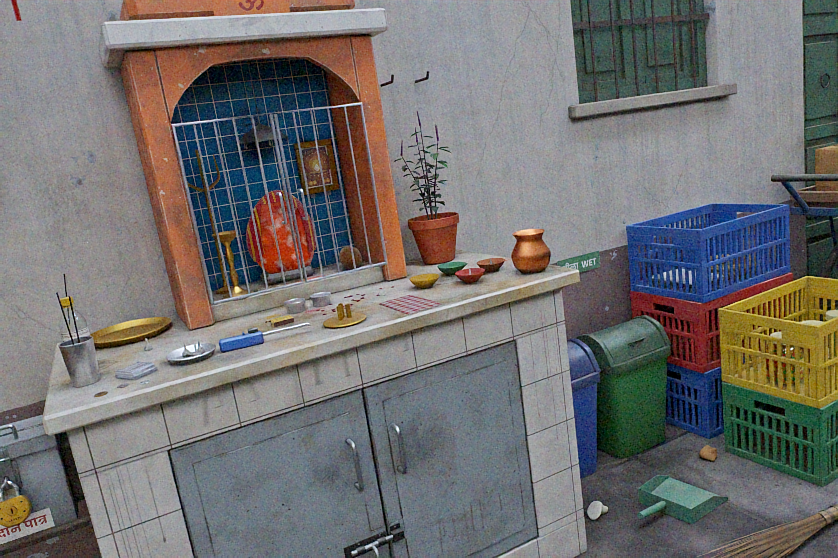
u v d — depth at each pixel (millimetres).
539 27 2429
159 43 1578
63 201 1796
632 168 2729
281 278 1943
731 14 2877
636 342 2473
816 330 2050
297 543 1564
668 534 2039
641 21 2691
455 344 1694
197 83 1882
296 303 1749
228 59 1688
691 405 2604
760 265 2781
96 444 1329
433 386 1681
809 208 2832
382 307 1687
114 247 1869
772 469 2302
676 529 2057
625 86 2732
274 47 1737
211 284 1974
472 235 2413
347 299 1835
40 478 1362
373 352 1589
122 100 1830
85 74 1781
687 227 2860
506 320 1759
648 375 2481
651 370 2484
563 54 2494
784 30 3048
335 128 2082
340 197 2125
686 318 2512
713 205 2914
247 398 1460
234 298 1759
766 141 3093
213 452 1445
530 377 1822
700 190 2931
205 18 1616
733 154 3000
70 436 1305
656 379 2507
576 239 2641
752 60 2976
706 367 2506
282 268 1811
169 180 1661
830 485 2164
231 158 1953
